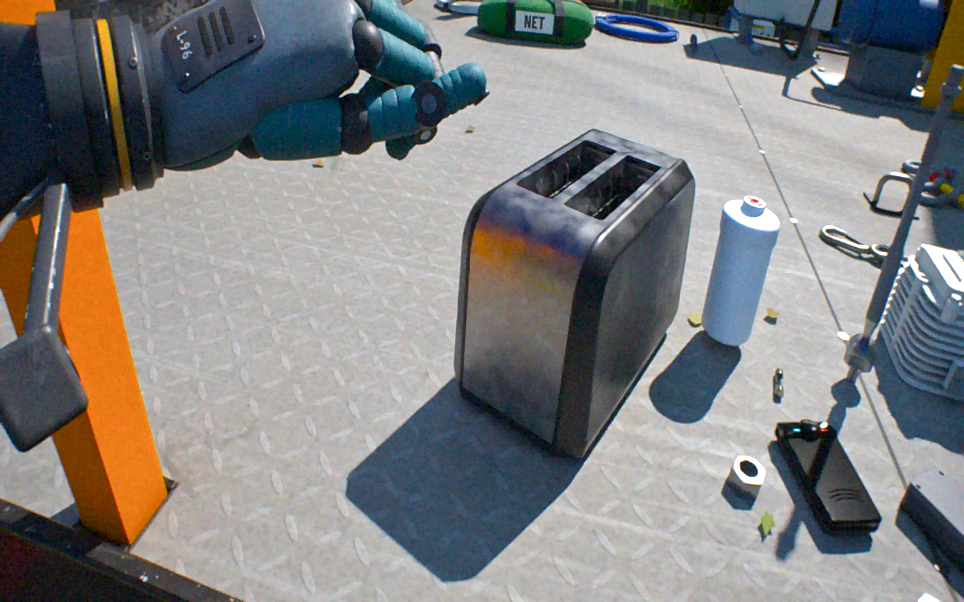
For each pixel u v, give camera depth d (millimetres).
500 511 491
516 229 492
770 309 743
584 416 503
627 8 4618
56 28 201
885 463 549
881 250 885
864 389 637
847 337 713
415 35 282
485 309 522
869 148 1327
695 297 766
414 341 660
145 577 401
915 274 662
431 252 811
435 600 425
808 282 816
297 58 234
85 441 395
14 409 158
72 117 199
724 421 588
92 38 208
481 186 985
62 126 197
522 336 504
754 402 613
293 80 235
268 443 529
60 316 351
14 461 483
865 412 607
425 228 862
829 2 2030
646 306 572
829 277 831
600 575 448
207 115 229
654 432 573
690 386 628
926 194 1128
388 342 655
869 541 477
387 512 483
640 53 1856
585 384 490
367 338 658
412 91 258
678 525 488
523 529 479
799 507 505
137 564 408
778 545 473
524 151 1119
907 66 1655
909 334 645
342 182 965
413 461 527
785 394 625
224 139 236
